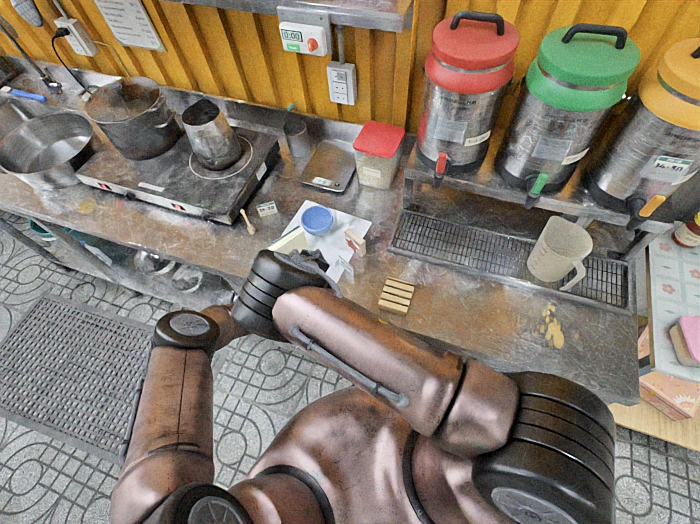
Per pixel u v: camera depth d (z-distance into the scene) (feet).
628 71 2.291
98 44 4.770
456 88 2.617
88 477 5.253
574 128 2.580
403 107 3.958
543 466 0.962
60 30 4.504
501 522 1.209
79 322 6.507
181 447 1.263
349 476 1.534
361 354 1.208
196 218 4.018
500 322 3.213
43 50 5.280
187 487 1.086
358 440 1.606
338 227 3.846
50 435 5.565
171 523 0.957
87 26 4.590
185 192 3.907
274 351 6.057
